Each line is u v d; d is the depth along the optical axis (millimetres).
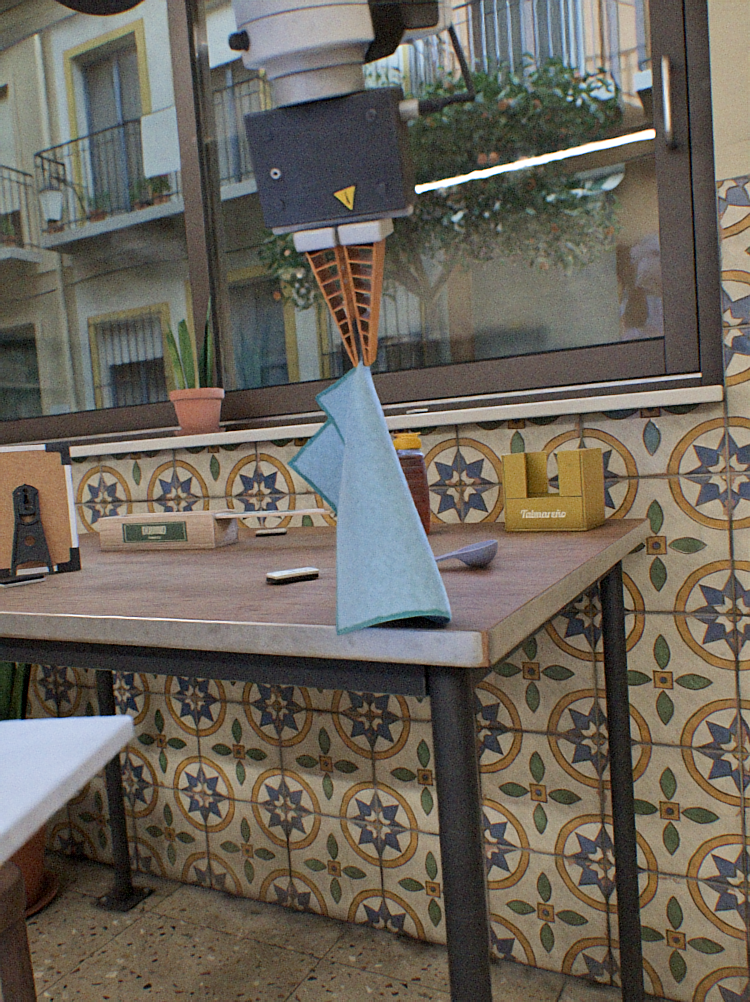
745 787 1152
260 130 509
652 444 1168
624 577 1204
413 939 1430
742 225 1088
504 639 553
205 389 1552
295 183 518
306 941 1448
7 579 915
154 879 1705
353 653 574
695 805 1186
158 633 659
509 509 1088
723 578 1140
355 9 458
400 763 1413
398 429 1347
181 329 1568
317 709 1485
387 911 1454
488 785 1338
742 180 1083
